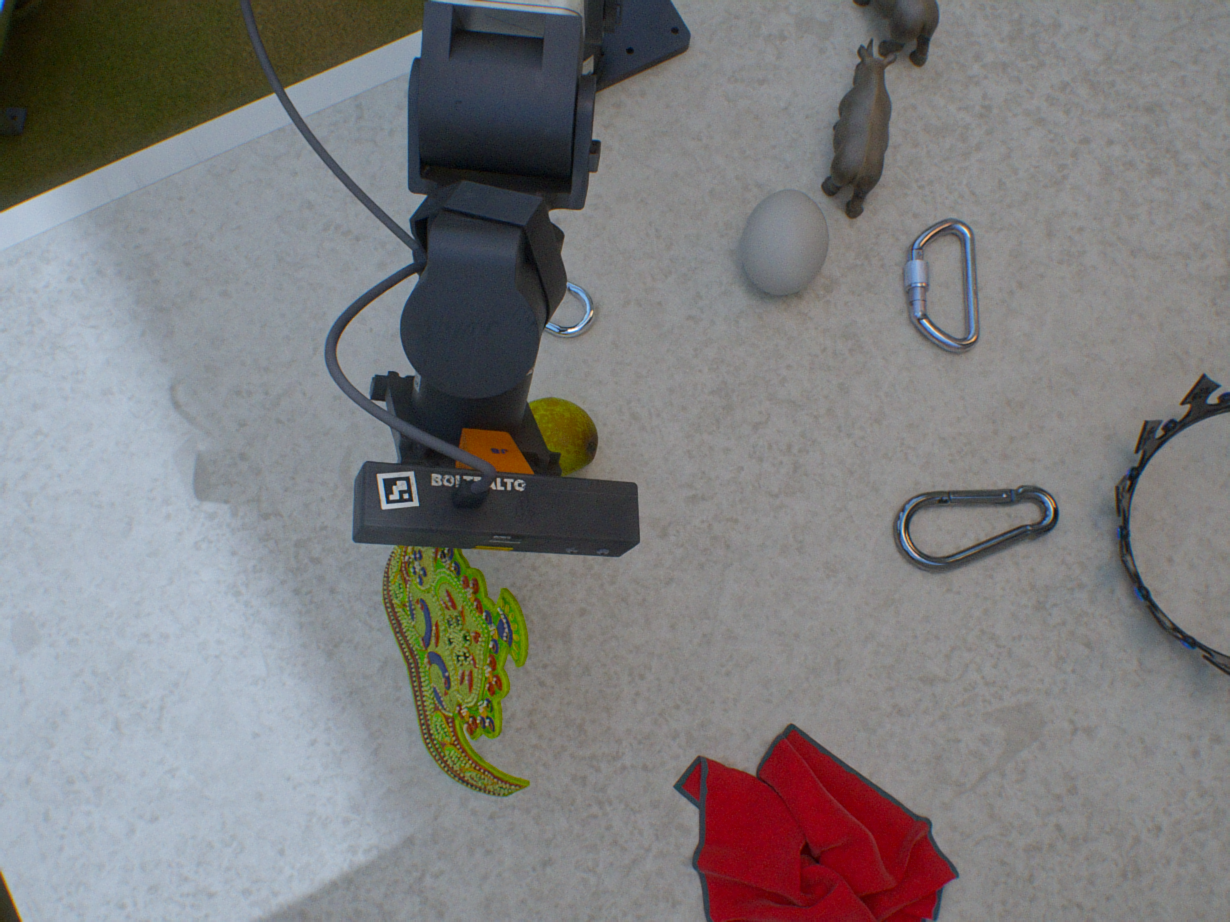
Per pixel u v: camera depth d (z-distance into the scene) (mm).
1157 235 894
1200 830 787
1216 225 899
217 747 774
